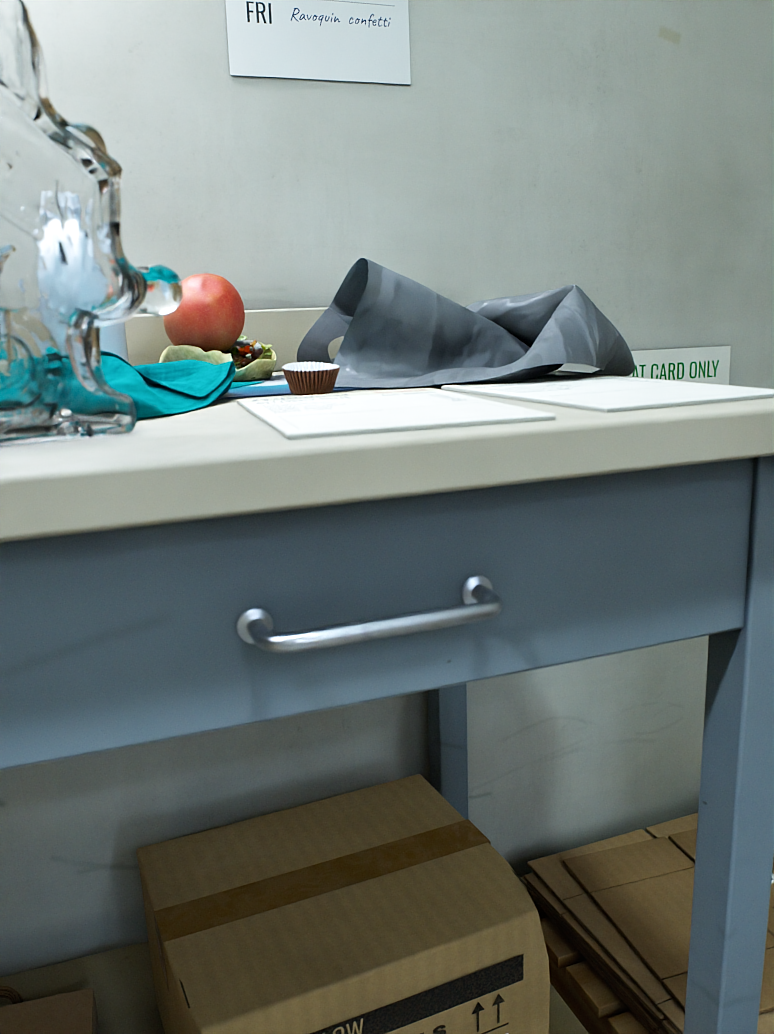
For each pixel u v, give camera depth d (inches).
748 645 22.56
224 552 17.36
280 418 19.83
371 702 45.16
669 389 23.34
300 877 33.91
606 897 44.12
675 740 53.07
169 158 36.56
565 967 44.07
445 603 19.34
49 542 16.15
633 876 45.69
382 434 17.43
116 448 16.91
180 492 15.24
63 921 41.69
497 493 19.24
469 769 48.15
